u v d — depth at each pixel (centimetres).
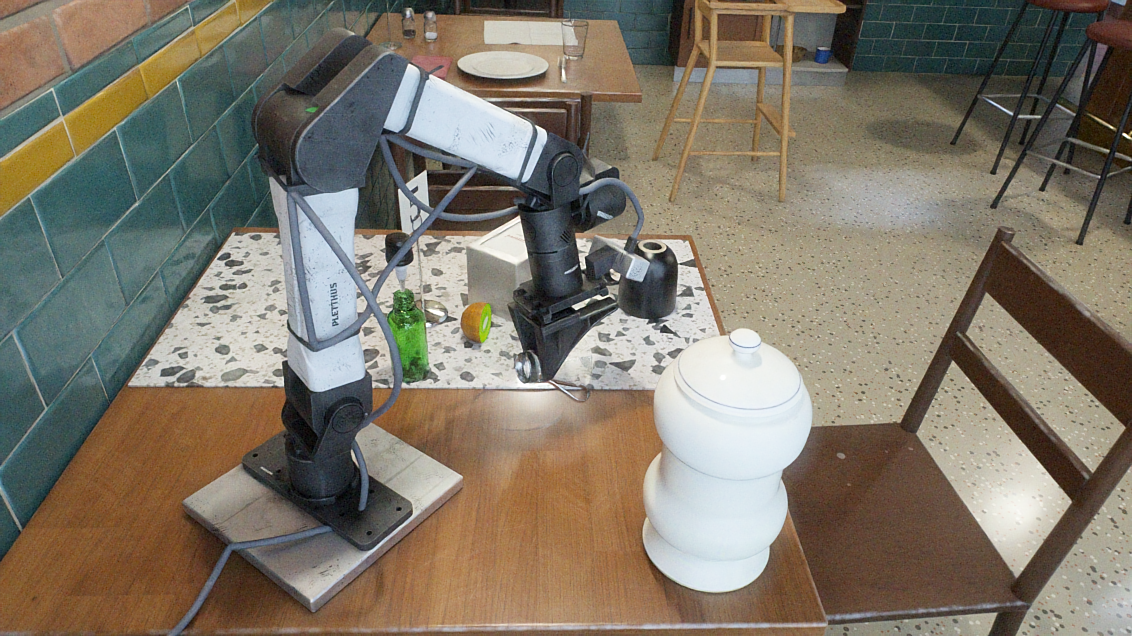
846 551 118.9
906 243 306.0
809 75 470.1
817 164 369.7
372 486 82.7
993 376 120.9
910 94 467.2
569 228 85.3
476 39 242.7
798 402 67.8
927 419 217.8
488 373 103.4
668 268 112.2
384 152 71.5
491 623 72.8
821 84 473.6
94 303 93.3
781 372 67.5
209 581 73.0
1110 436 215.1
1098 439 213.8
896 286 278.0
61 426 87.0
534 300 88.3
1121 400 98.7
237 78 137.7
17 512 79.8
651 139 387.8
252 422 94.2
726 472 66.9
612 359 107.2
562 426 95.9
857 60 499.3
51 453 85.2
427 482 84.9
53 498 83.1
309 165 60.8
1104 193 355.2
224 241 130.7
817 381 230.1
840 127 413.8
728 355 68.1
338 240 67.8
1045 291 111.5
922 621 163.4
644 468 90.5
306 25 178.9
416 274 123.7
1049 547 107.6
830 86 473.9
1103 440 213.5
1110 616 166.4
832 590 112.8
